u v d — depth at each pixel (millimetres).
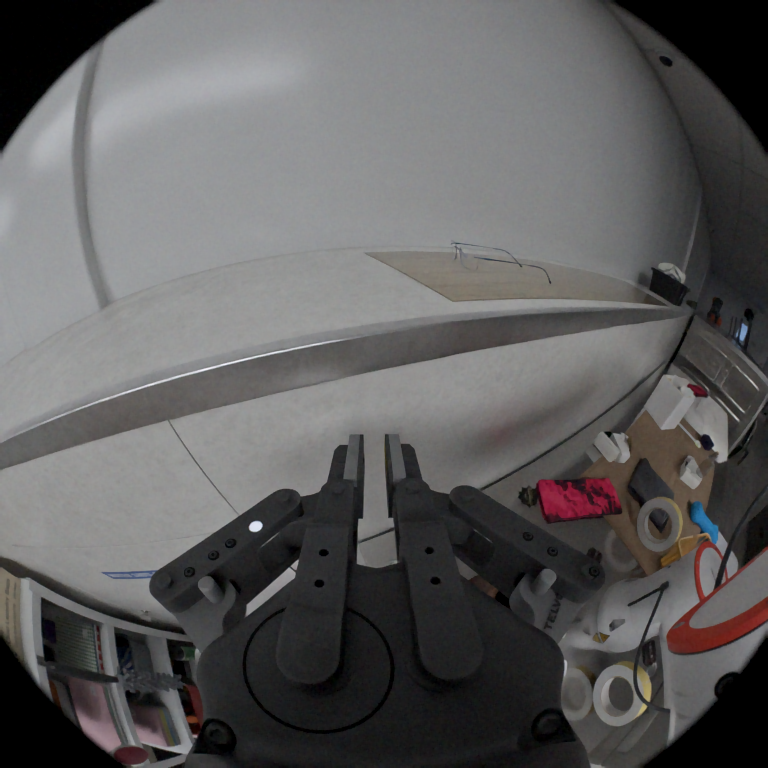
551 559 54
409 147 349
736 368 660
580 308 260
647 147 416
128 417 120
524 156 410
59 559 145
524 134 369
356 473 97
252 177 297
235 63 139
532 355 271
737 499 954
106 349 155
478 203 467
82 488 129
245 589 60
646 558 304
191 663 496
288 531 78
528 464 549
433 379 226
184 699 312
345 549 58
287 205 352
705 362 920
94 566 191
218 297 231
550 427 459
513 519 71
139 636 376
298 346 150
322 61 189
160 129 165
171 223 280
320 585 51
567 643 230
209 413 157
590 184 504
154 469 160
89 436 109
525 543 61
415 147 352
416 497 84
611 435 550
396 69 229
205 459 178
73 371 128
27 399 92
